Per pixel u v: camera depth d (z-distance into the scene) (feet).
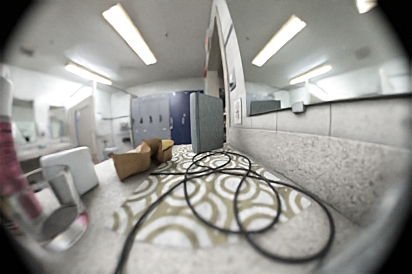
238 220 0.199
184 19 1.848
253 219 0.201
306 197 0.201
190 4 1.170
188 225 0.203
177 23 2.007
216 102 1.043
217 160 0.763
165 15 1.488
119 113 7.444
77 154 0.194
